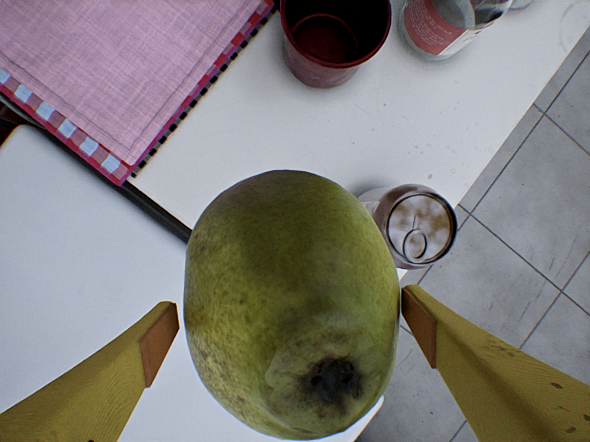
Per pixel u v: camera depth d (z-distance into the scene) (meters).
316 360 0.074
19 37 0.356
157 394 0.429
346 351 0.073
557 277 1.380
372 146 0.393
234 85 0.380
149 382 0.081
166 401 0.430
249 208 0.088
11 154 0.410
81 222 0.418
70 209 0.416
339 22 0.386
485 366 0.060
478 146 0.403
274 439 0.442
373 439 1.333
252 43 0.380
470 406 0.065
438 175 0.400
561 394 0.051
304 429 0.080
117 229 0.421
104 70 0.364
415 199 0.283
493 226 1.353
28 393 0.417
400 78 0.394
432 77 0.397
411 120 0.396
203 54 0.372
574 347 1.393
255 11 0.376
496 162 1.349
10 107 0.534
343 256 0.080
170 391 0.430
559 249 1.378
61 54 0.360
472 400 0.064
